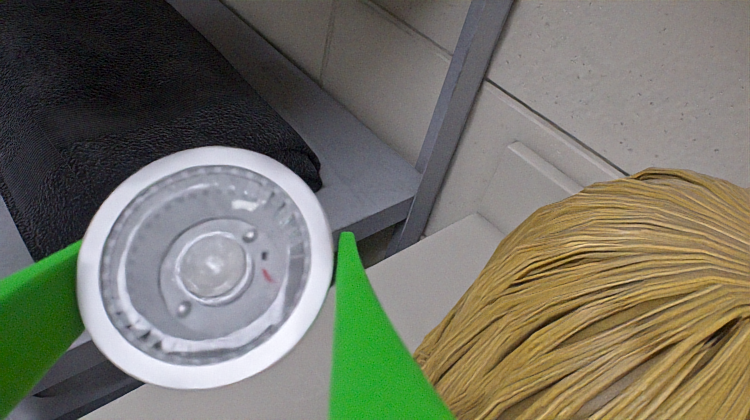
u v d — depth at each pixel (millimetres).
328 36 623
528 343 184
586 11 394
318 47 644
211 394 331
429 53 519
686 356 160
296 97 611
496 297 213
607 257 197
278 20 686
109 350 98
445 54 505
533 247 209
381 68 576
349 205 499
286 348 99
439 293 432
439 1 489
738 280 177
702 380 154
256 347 99
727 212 208
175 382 96
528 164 454
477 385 211
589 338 173
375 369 62
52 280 95
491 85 478
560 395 168
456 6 477
